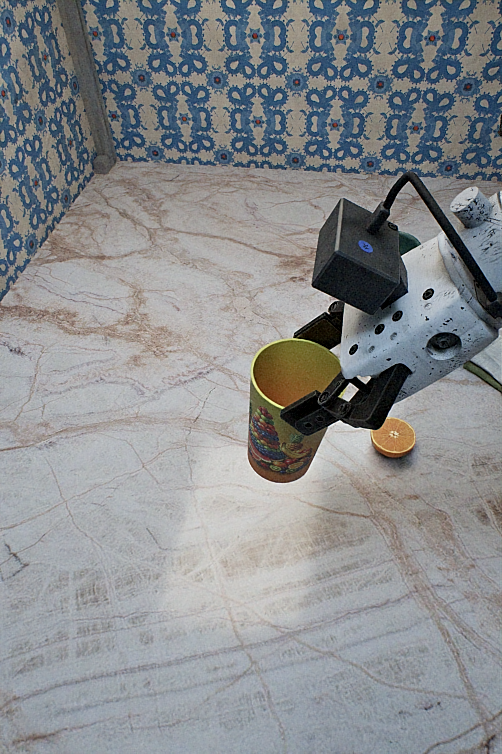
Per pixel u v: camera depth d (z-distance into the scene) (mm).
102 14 1309
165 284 1208
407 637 709
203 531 820
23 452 930
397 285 338
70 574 786
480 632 709
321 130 1412
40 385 1029
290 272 1214
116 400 996
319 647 706
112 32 1334
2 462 919
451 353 352
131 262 1267
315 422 410
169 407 979
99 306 1170
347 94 1334
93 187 1499
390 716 653
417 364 357
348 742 638
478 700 659
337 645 707
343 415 372
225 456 905
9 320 1154
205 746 642
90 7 1303
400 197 1392
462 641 703
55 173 1350
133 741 649
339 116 1377
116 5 1288
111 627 735
